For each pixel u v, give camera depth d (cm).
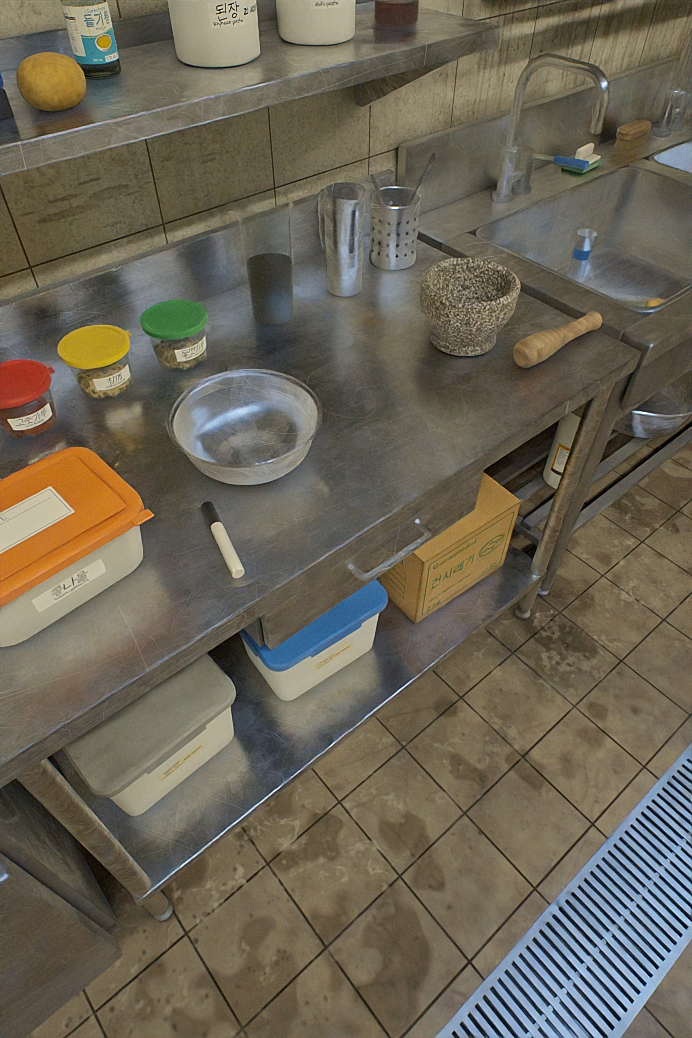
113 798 118.3
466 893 137.3
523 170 161.4
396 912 135.0
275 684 138.9
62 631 80.1
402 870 140.2
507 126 158.8
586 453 136.2
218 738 132.2
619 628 180.3
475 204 161.1
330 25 97.4
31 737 71.2
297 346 120.5
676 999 125.3
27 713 73.0
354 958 129.7
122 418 106.9
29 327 111.9
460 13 135.4
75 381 113.5
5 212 102.4
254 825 146.2
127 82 87.4
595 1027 129.7
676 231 176.5
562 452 176.4
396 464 99.7
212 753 134.7
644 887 138.2
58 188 105.3
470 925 133.4
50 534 75.8
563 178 171.6
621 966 128.8
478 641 177.5
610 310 128.7
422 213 157.2
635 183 178.5
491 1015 123.7
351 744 158.5
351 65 94.1
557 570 193.5
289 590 86.8
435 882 138.7
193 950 130.6
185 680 125.8
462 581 159.1
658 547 199.3
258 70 91.0
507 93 157.0
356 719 141.5
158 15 99.0
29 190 102.8
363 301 131.0
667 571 193.3
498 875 139.5
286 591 86.5
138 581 85.1
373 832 145.3
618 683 169.3
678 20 183.2
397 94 136.9
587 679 170.0
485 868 140.4
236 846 143.4
